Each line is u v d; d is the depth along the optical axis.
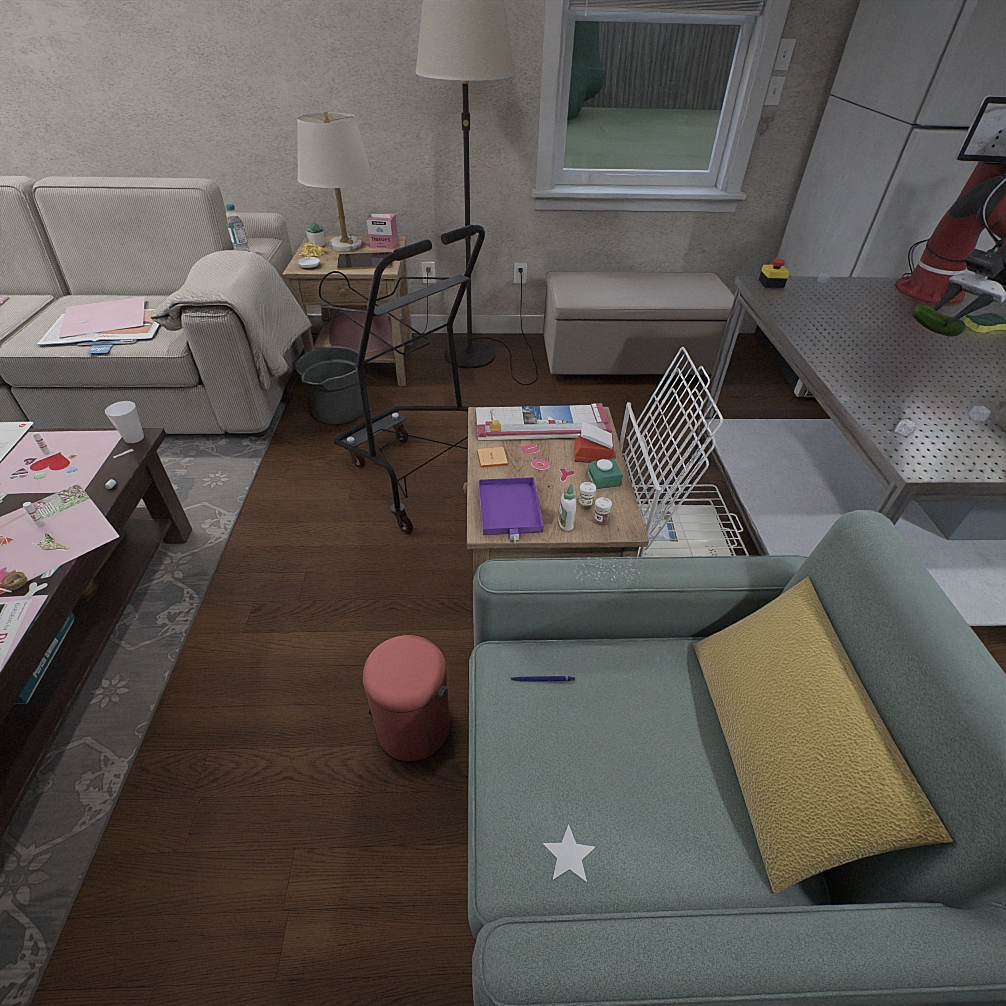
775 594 1.334
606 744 1.197
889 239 2.409
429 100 2.717
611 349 2.938
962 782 0.853
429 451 2.629
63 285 2.760
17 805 1.386
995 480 1.277
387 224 2.786
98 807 1.498
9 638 1.342
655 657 1.349
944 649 0.923
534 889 1.005
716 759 1.178
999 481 1.275
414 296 1.878
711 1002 0.798
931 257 1.940
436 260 3.202
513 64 2.639
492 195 2.995
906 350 1.712
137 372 2.356
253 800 1.525
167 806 1.510
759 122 2.823
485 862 1.038
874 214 2.404
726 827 1.084
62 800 1.508
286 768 1.587
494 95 2.714
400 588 2.051
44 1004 1.221
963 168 2.241
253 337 2.310
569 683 1.294
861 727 0.984
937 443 1.374
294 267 2.660
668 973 0.806
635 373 3.036
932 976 0.813
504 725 1.220
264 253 2.673
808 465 2.237
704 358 2.991
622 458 1.708
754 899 1.005
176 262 2.692
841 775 0.963
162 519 2.082
